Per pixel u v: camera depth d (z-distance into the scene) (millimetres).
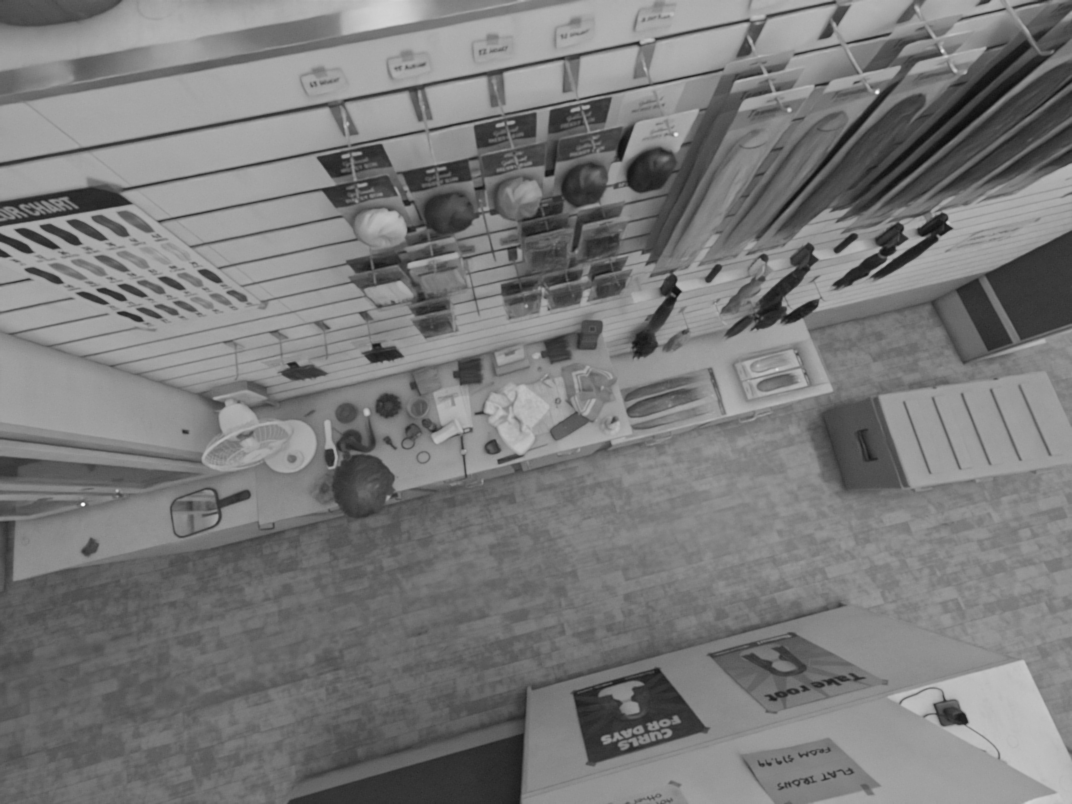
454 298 1278
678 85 686
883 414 2189
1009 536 2458
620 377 2211
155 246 819
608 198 1005
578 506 2508
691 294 1692
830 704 1511
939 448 2139
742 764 1326
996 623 2353
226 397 1468
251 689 2296
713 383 2166
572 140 664
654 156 724
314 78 601
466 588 2406
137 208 733
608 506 2507
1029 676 1493
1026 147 988
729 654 2064
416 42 590
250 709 2274
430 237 923
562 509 2504
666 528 2476
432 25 574
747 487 2528
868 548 2445
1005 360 2703
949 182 1097
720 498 2514
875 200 1177
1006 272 2370
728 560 2434
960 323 2659
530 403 1713
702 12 645
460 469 1659
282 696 2287
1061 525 2471
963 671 1520
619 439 2136
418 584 2412
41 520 1623
